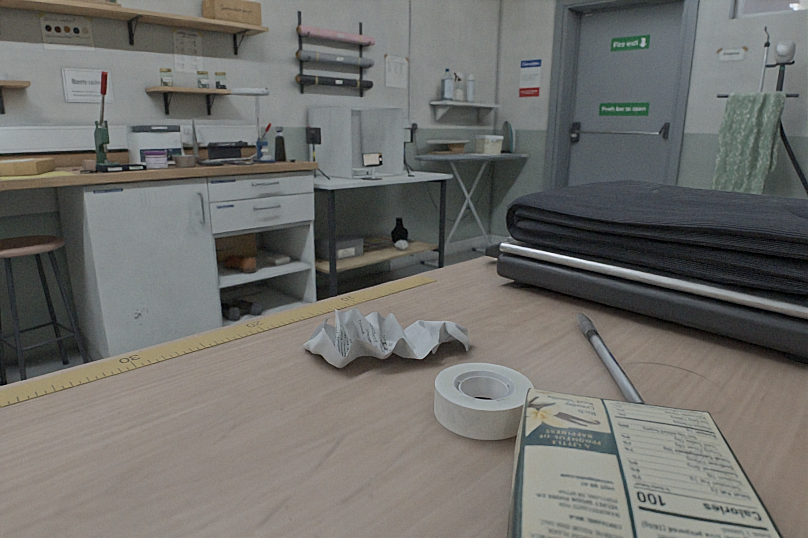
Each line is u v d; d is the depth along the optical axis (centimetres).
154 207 207.9
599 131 394.8
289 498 22.2
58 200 227.6
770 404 30.0
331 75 322.5
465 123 424.1
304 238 273.9
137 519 20.7
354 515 21.3
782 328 34.8
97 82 231.6
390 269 393.7
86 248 200.9
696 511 16.7
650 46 365.5
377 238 367.9
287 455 25.3
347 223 356.4
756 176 289.6
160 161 210.6
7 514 20.6
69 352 242.9
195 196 219.2
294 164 248.6
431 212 416.2
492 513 21.5
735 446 25.9
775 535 15.6
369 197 365.9
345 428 27.7
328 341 34.2
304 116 314.8
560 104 403.7
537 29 405.9
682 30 330.3
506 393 28.3
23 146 213.3
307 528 20.5
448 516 21.3
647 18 363.0
